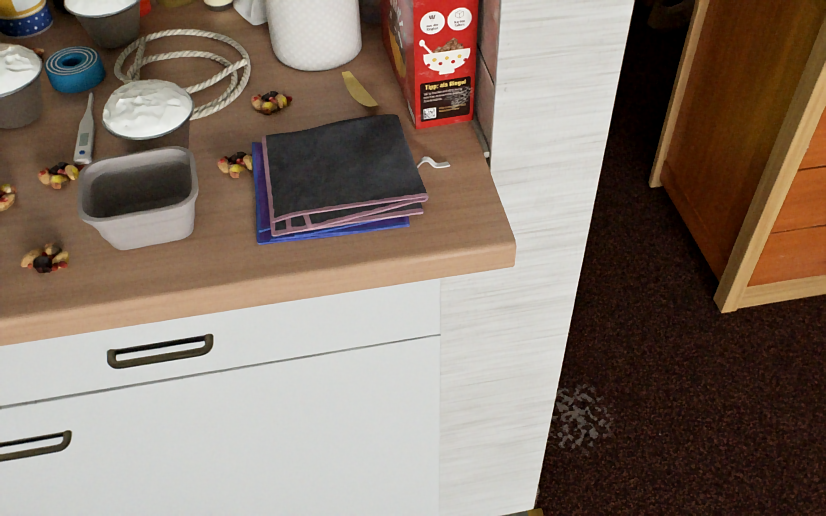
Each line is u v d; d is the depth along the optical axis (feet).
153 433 2.983
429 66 2.732
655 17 8.520
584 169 2.945
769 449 5.297
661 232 6.630
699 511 5.010
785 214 5.354
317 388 2.983
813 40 4.615
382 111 2.989
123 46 3.270
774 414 5.474
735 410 5.495
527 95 2.644
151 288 2.414
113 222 2.354
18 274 2.453
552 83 2.628
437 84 2.794
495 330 3.565
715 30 5.665
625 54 8.361
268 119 2.959
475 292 3.342
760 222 5.347
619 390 5.604
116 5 3.098
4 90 2.752
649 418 5.454
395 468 3.542
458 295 3.334
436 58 2.716
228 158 2.770
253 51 3.256
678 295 6.178
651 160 7.235
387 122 2.812
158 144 2.651
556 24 2.465
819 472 5.186
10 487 3.052
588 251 6.488
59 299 2.386
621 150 7.329
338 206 2.573
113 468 3.099
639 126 7.562
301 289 2.488
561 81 2.629
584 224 3.167
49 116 2.974
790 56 4.852
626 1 2.455
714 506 5.032
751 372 5.703
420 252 2.510
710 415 5.469
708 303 6.125
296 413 3.075
